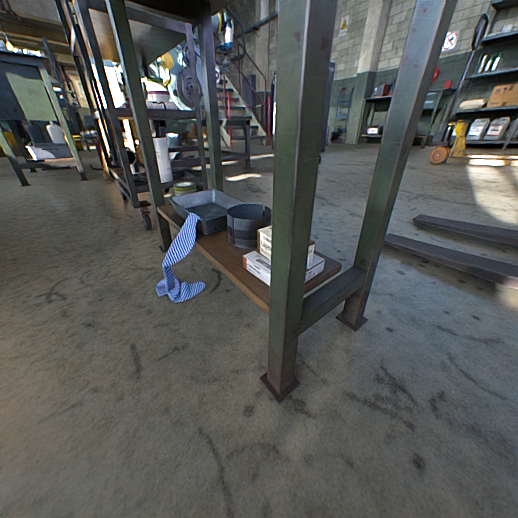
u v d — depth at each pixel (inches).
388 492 14.03
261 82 307.15
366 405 18.16
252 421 17.27
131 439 16.42
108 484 14.49
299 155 10.40
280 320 15.41
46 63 82.02
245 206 27.43
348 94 232.13
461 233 45.32
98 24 37.79
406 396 18.75
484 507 13.66
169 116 43.27
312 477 14.54
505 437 16.55
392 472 14.79
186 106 100.10
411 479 14.54
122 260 38.10
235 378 20.24
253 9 300.95
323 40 9.01
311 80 9.32
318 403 18.33
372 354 22.13
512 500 13.91
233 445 16.00
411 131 16.75
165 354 22.43
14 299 29.87
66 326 25.72
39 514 13.61
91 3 32.85
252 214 27.91
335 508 13.44
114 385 19.81
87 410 18.16
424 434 16.55
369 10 190.28
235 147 211.21
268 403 18.38
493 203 60.33
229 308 27.97
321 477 14.54
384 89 198.08
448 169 102.12
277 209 12.49
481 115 165.38
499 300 28.61
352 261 36.96
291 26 8.85
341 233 46.25
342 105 239.91
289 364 17.81
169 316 26.89
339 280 20.62
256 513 13.28
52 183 87.83
